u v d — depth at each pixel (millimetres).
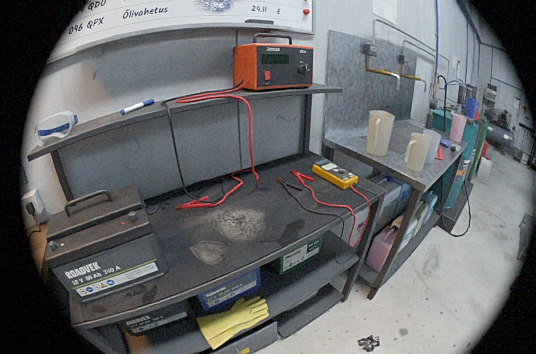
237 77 794
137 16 513
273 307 842
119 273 426
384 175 1764
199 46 713
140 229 433
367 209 1376
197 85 779
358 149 1141
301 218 745
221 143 943
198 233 668
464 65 2908
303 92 830
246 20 719
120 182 733
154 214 733
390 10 1193
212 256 590
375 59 1267
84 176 626
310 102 1094
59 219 378
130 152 721
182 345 641
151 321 648
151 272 487
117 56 549
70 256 325
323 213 756
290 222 727
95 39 458
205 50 734
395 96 1572
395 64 1422
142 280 474
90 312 350
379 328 1089
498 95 3922
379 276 1183
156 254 481
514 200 2148
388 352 925
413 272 1448
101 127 472
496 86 3649
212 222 717
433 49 1670
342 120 1300
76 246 340
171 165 846
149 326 650
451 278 1317
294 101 1073
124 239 413
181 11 596
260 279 921
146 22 544
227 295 833
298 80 804
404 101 1692
